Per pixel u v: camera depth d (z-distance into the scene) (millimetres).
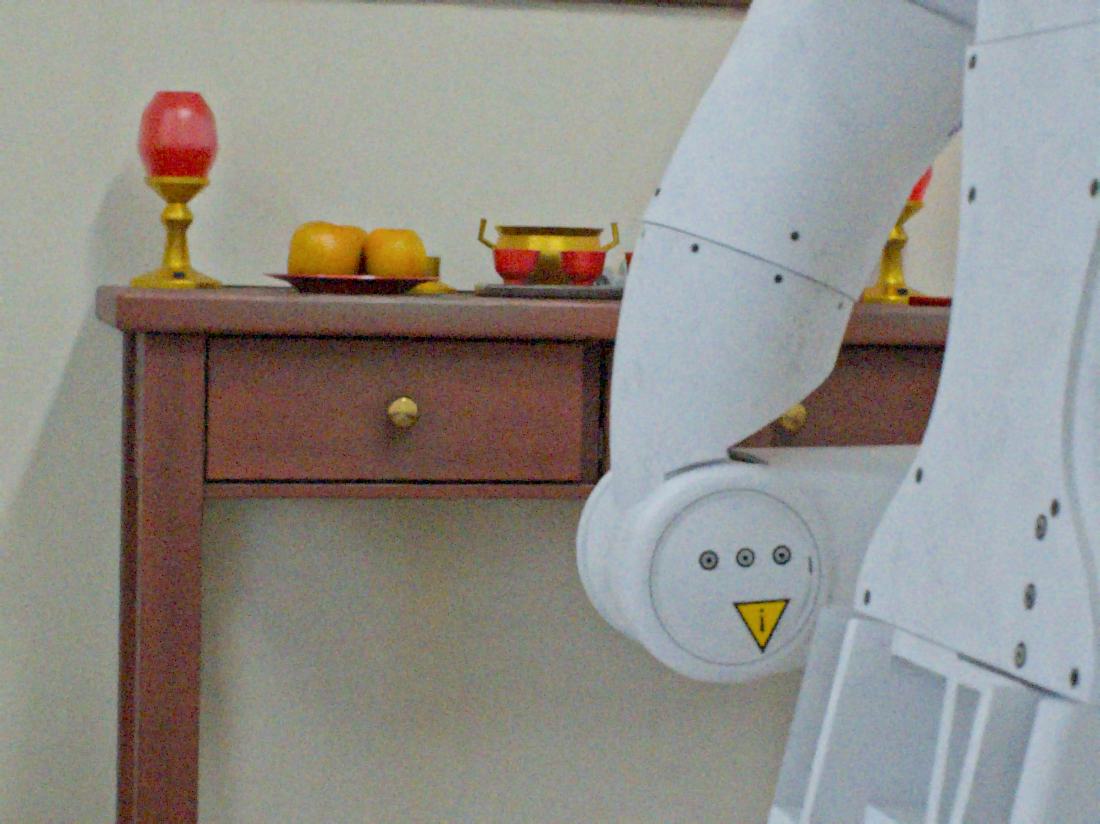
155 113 2630
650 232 994
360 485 2503
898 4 968
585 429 2569
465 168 2868
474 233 2875
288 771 2864
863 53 967
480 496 2533
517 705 2923
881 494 995
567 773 2943
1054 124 774
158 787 2465
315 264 2541
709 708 2979
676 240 980
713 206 973
